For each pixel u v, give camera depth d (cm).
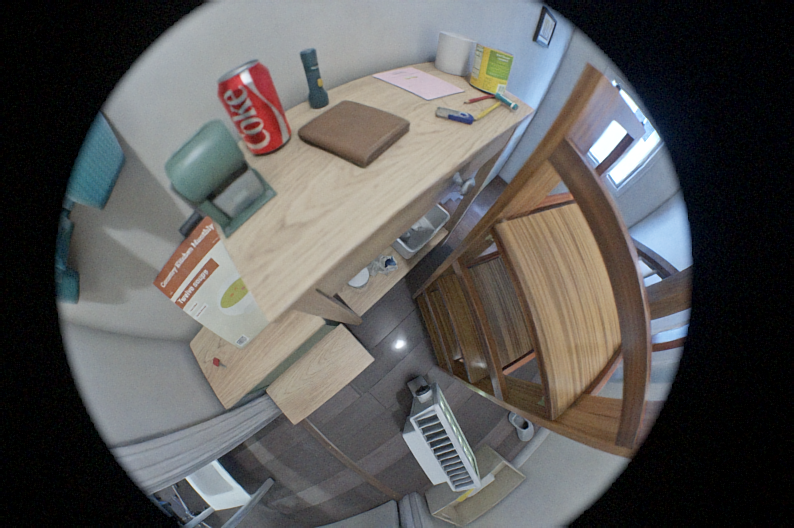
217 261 33.4
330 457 72.9
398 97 24.9
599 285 22.2
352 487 66.9
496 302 53.4
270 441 74.4
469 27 23.9
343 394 82.7
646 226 81.9
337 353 65.7
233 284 37.0
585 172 9.4
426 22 20.5
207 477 45.0
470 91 26.5
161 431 16.6
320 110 24.3
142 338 27.9
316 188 19.7
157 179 16.8
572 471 27.3
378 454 73.4
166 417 20.7
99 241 10.8
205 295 34.0
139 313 25.1
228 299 37.4
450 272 54.3
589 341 19.8
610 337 19.3
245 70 10.6
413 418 57.4
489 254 56.0
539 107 143.3
